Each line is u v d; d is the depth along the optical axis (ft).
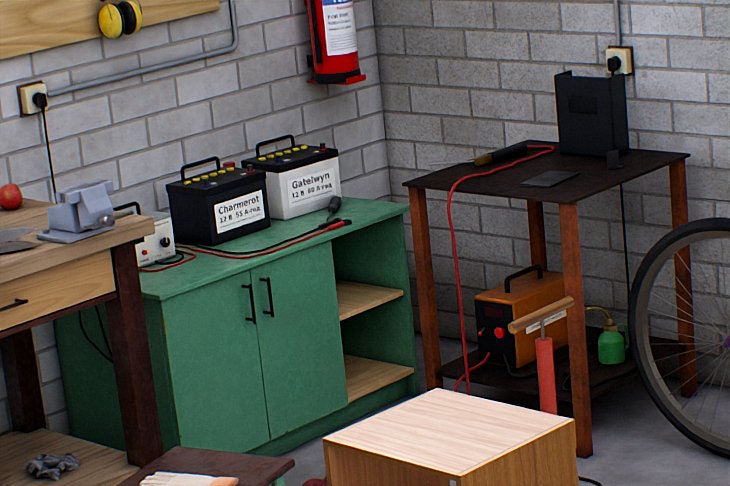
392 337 18.626
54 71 16.801
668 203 17.827
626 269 18.237
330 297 17.411
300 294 17.106
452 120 19.505
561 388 16.760
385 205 18.151
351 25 18.866
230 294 16.440
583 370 16.302
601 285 18.669
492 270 19.654
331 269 17.382
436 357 17.543
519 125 18.885
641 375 16.502
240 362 16.618
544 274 18.014
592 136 17.385
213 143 18.368
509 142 19.037
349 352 19.126
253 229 17.588
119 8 16.930
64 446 16.054
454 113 19.460
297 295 17.077
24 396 16.410
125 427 15.382
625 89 17.838
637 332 16.434
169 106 17.887
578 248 16.052
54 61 16.789
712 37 16.984
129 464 15.474
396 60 19.842
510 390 18.488
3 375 16.718
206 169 18.334
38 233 14.580
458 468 12.791
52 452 15.931
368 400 18.231
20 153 16.612
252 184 17.517
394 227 18.211
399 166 20.214
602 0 17.753
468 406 14.002
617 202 18.259
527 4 18.407
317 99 19.403
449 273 20.102
